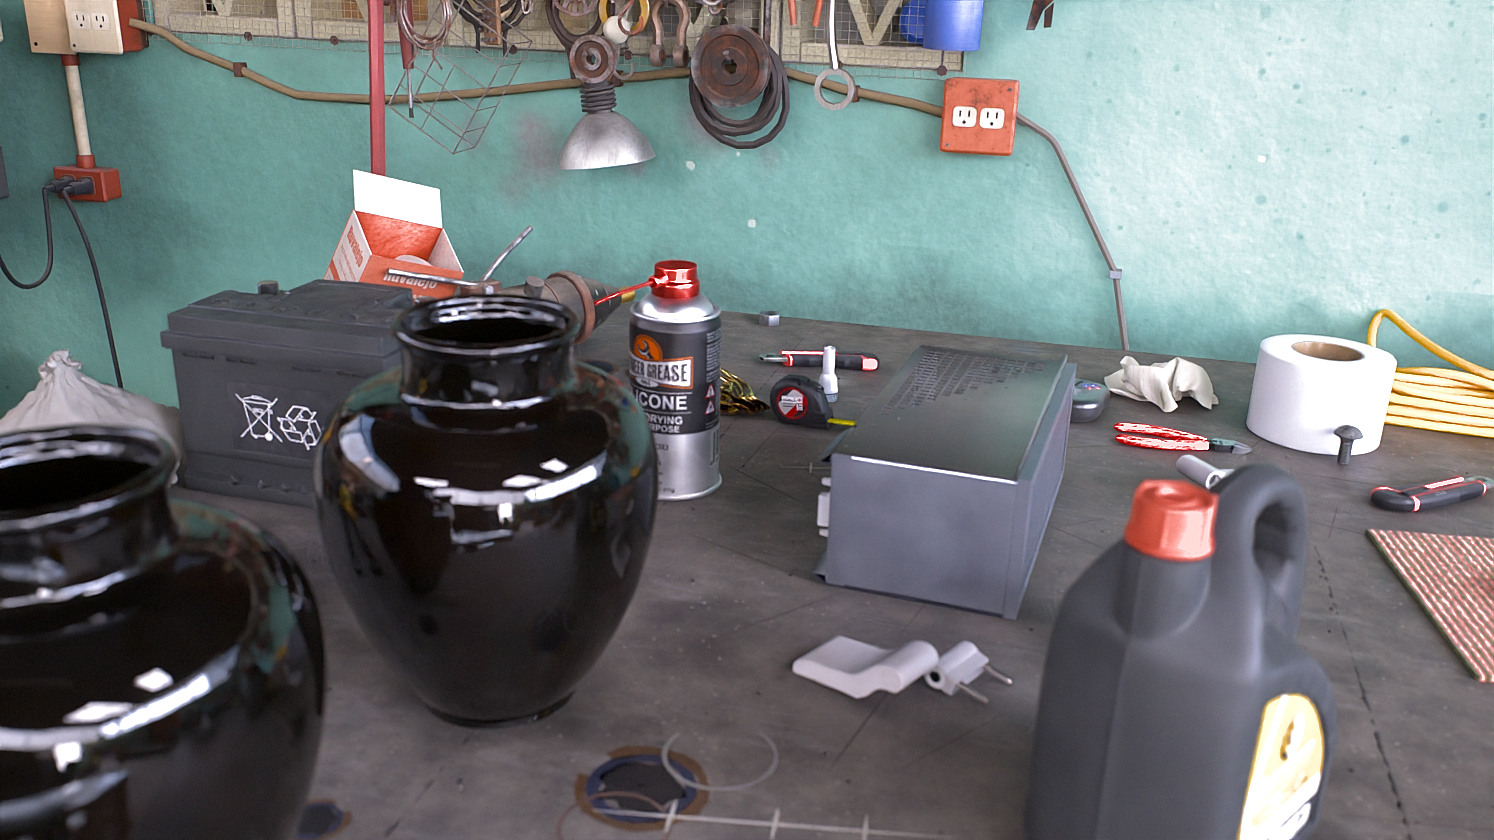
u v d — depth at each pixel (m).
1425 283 1.799
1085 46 1.817
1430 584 1.204
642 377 1.318
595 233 2.112
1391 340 1.835
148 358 2.444
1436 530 1.330
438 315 0.937
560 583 0.859
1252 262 1.851
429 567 0.833
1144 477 1.445
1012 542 1.104
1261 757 0.728
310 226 2.253
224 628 0.616
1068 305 1.943
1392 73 1.725
